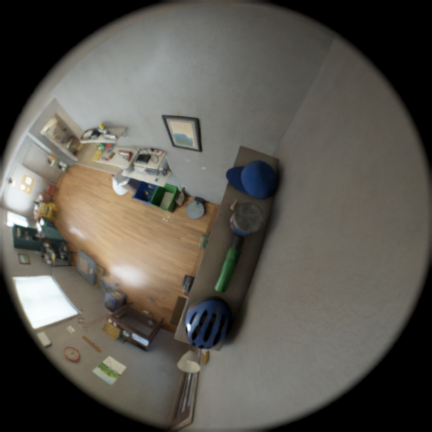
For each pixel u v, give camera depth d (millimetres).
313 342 105
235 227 480
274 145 768
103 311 1446
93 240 2245
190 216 2324
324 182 241
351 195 150
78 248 2171
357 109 100
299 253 276
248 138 800
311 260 222
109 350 745
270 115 561
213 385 241
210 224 1920
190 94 558
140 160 1199
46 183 2093
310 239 251
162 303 2025
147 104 657
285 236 381
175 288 2108
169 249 2270
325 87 192
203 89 512
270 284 356
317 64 168
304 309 174
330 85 163
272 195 612
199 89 515
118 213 2404
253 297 430
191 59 326
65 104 424
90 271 1971
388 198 68
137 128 943
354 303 82
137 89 515
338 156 191
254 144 834
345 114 143
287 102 437
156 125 881
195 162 1325
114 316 1305
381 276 58
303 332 140
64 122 1626
